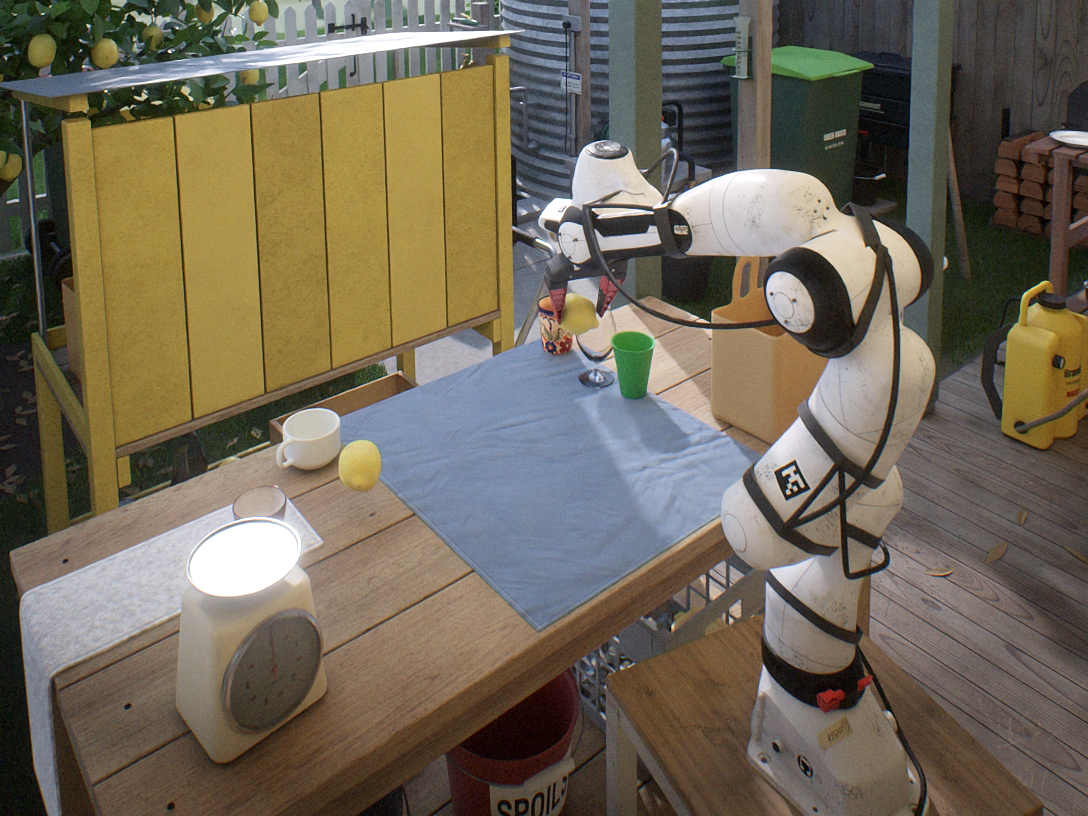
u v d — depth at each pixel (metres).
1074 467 2.848
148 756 1.047
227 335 1.812
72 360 1.957
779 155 4.564
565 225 1.367
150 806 0.990
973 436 3.016
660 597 1.399
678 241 1.215
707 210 1.202
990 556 2.480
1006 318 3.825
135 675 1.156
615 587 1.285
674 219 1.218
